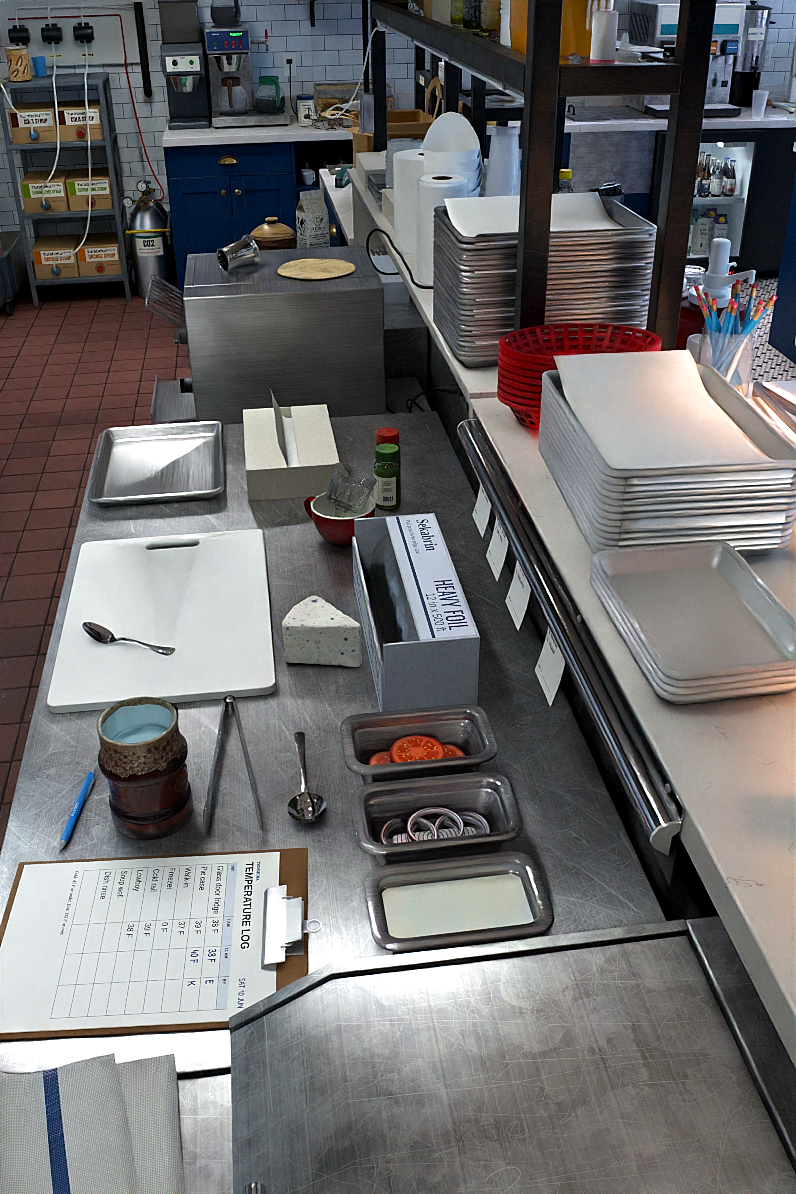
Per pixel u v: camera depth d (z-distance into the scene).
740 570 1.166
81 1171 0.855
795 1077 0.785
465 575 1.701
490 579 1.690
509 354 1.539
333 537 1.747
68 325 5.746
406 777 1.245
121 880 1.156
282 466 1.912
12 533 3.749
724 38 5.746
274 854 1.187
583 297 1.758
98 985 1.039
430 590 1.443
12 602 3.360
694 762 0.966
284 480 1.921
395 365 2.805
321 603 1.508
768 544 1.253
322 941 1.089
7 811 2.557
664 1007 0.841
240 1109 0.825
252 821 1.238
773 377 4.955
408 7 2.875
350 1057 0.807
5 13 5.615
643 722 1.017
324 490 1.942
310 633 1.469
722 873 0.853
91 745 1.356
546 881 1.154
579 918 1.110
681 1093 0.777
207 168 5.557
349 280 2.326
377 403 2.410
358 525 1.624
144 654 1.503
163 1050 0.982
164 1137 0.883
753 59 5.982
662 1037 0.818
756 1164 0.730
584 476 1.267
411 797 1.195
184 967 1.057
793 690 1.055
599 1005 0.844
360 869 1.172
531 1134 0.752
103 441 2.108
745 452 1.277
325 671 1.486
